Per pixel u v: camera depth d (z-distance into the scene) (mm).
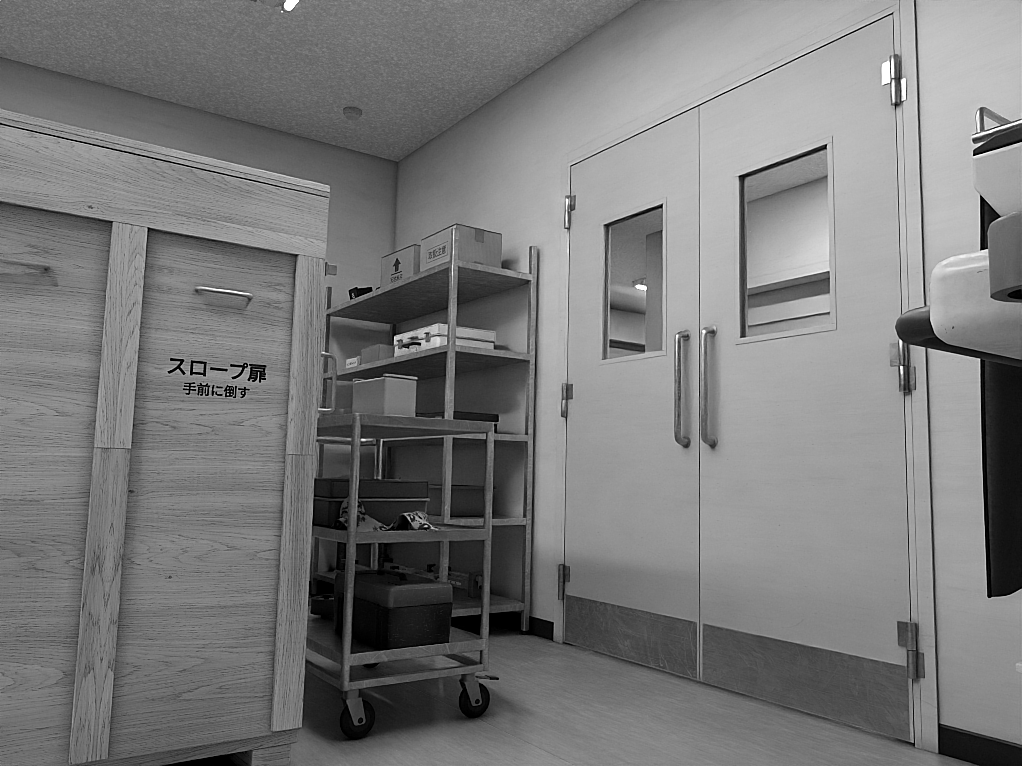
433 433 2596
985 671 2100
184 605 1802
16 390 1651
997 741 2059
